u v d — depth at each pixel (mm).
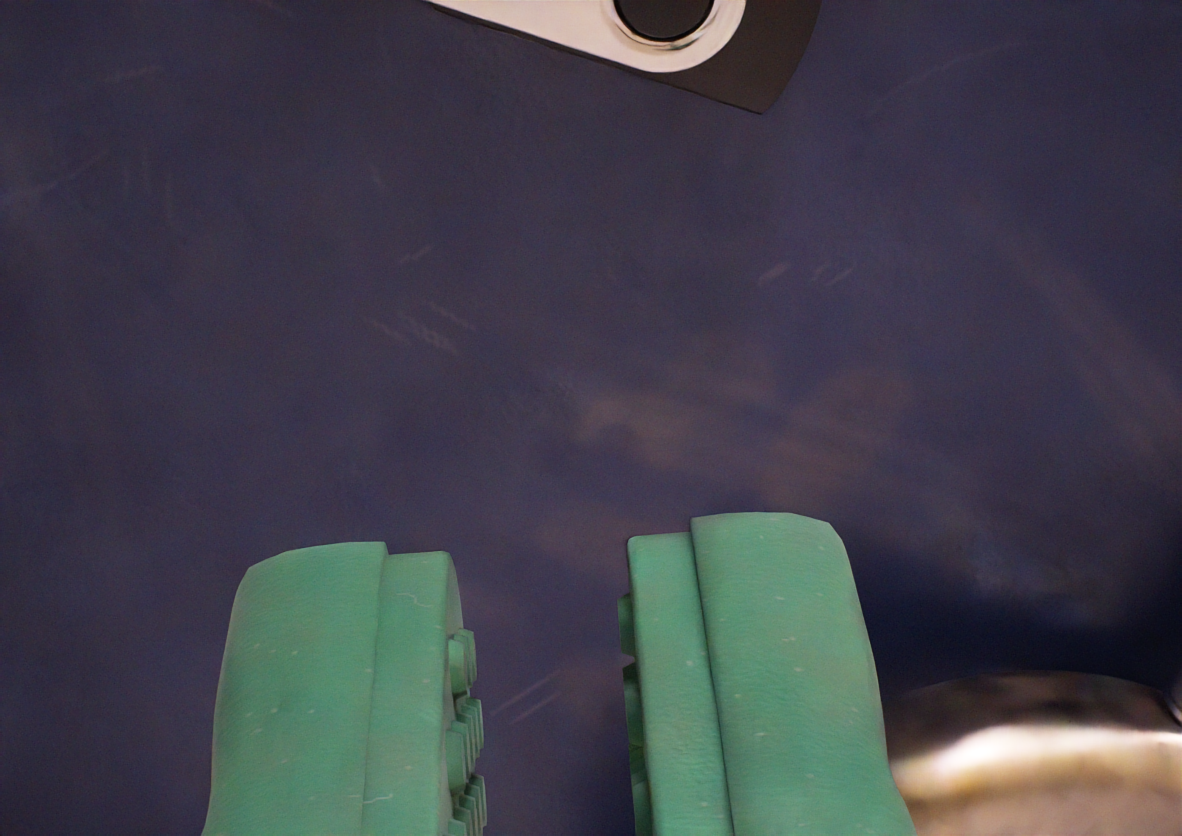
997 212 282
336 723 120
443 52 273
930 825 285
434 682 123
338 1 270
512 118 276
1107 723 289
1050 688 294
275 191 280
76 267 283
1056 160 280
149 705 311
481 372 290
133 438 293
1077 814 287
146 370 289
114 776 315
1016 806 285
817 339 289
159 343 288
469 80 274
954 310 288
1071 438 296
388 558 135
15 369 289
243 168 279
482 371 290
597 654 308
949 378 291
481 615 305
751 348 289
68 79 273
